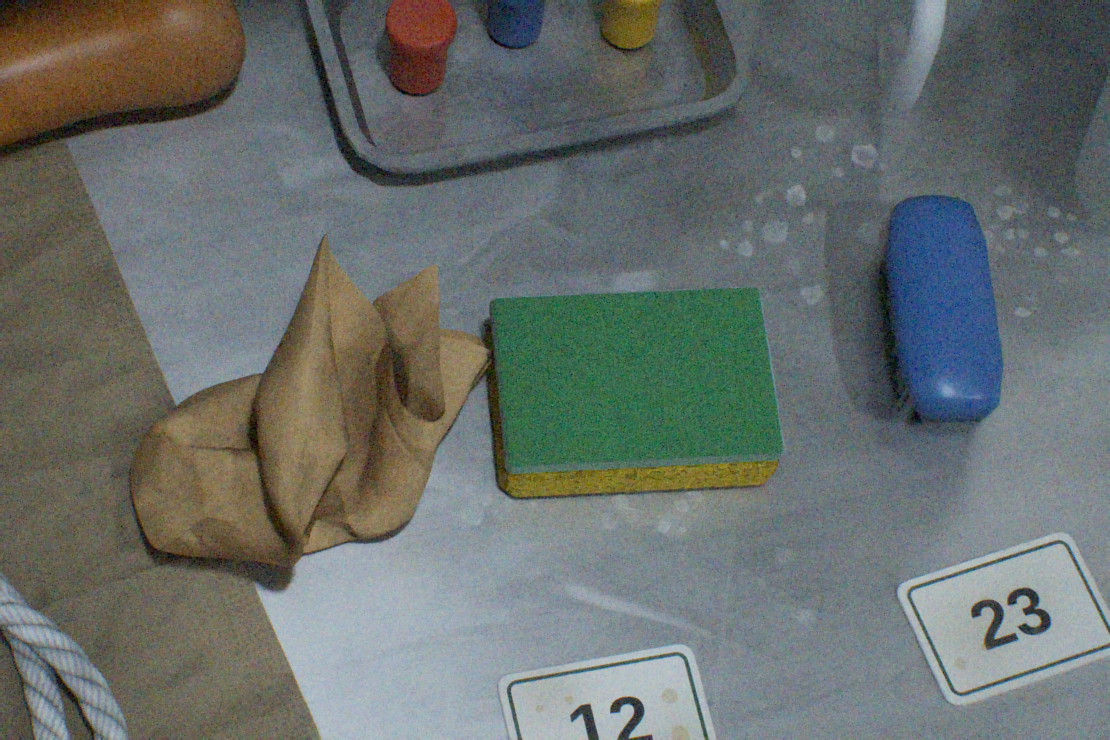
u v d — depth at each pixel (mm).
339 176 1045
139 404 991
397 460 940
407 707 946
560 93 1071
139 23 1007
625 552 981
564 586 972
